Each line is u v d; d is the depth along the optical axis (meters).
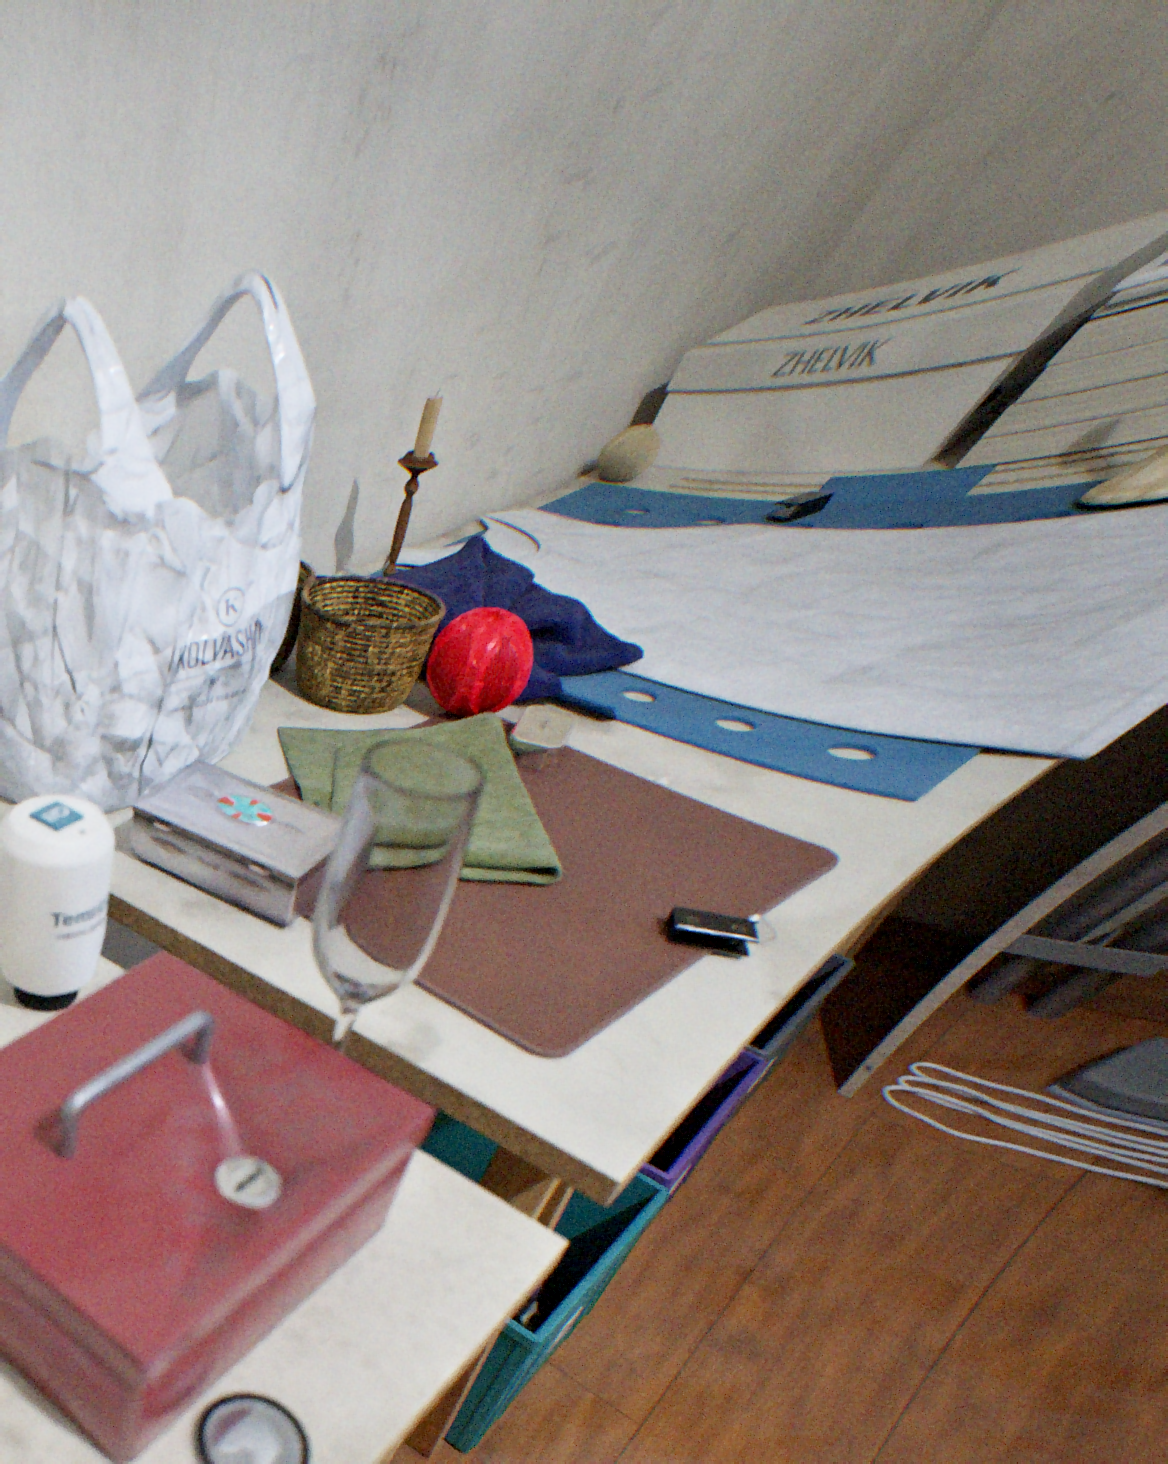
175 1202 0.464
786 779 0.929
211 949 0.741
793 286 1.744
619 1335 1.426
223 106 0.874
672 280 1.492
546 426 1.469
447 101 1.045
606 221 1.317
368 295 1.091
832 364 1.469
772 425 1.512
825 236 1.720
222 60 0.858
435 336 1.200
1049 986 1.925
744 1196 1.604
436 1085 0.656
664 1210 1.582
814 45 1.428
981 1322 1.460
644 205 1.355
